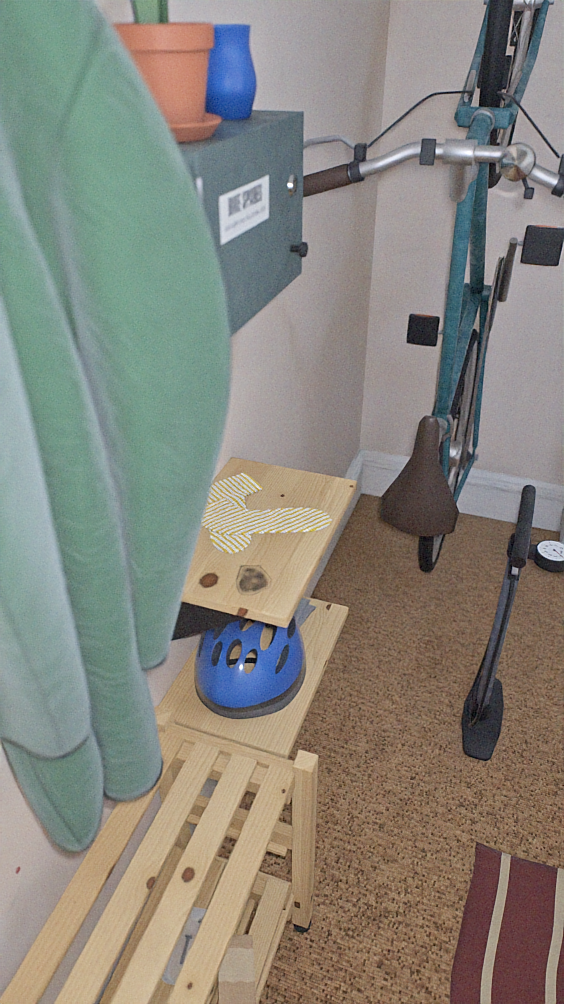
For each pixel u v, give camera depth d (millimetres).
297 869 1254
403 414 2414
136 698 787
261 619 1036
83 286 569
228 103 897
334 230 1736
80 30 483
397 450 2496
